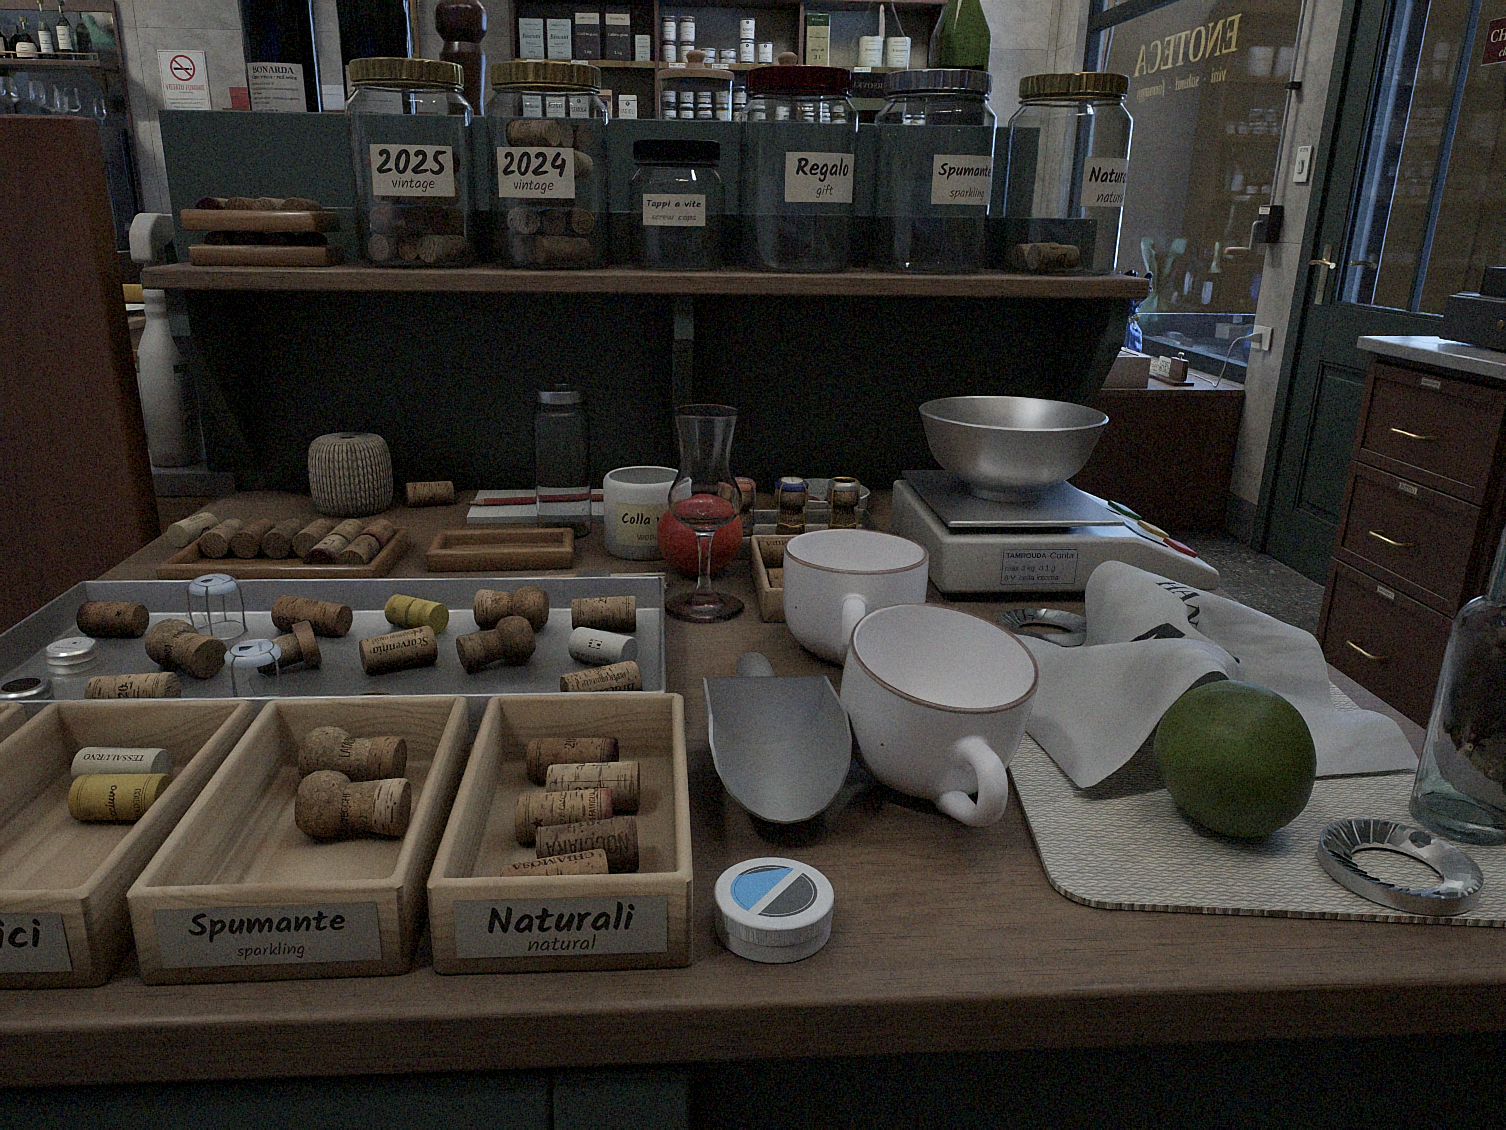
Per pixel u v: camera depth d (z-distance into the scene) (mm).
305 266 970
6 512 997
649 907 424
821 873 498
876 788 572
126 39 5725
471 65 1157
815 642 707
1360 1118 490
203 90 5820
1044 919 468
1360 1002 437
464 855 467
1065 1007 428
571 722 578
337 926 418
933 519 872
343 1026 409
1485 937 461
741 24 5686
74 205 920
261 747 540
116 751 543
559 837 477
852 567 774
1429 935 462
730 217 1076
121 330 974
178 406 1204
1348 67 3487
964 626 588
